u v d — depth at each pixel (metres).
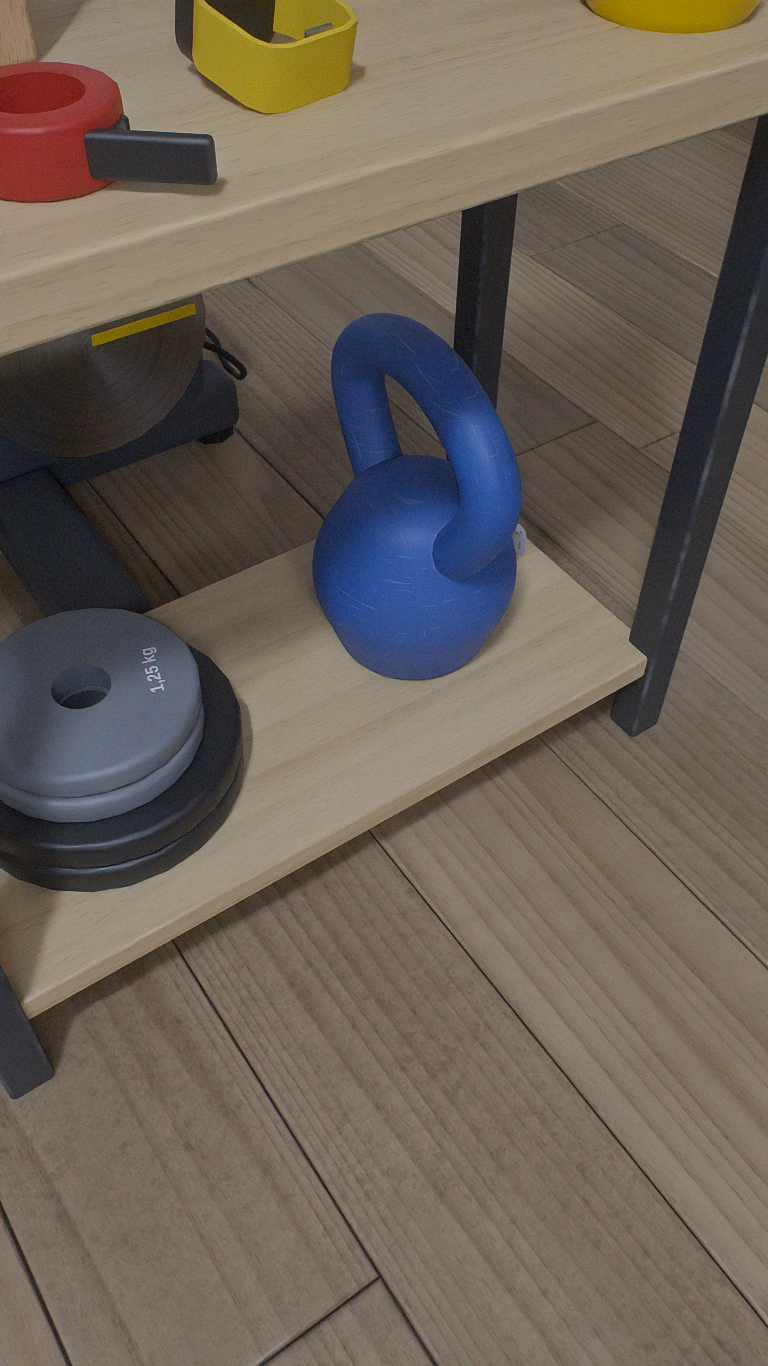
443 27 0.438
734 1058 0.623
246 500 0.940
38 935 0.581
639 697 0.744
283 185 0.346
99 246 0.320
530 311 1.147
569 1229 0.563
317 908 0.682
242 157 0.358
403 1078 0.613
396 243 1.238
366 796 0.643
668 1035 0.632
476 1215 0.567
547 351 1.097
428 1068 0.617
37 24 0.434
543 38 0.432
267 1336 0.529
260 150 0.362
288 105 0.381
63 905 0.593
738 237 0.522
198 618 0.736
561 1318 0.536
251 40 0.362
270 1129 0.594
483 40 0.430
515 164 0.388
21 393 0.775
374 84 0.399
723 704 0.796
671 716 0.788
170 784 0.592
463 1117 0.599
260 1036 0.628
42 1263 0.549
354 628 0.660
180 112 0.381
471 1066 0.618
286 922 0.676
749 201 0.508
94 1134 0.591
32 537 0.815
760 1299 0.543
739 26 0.444
